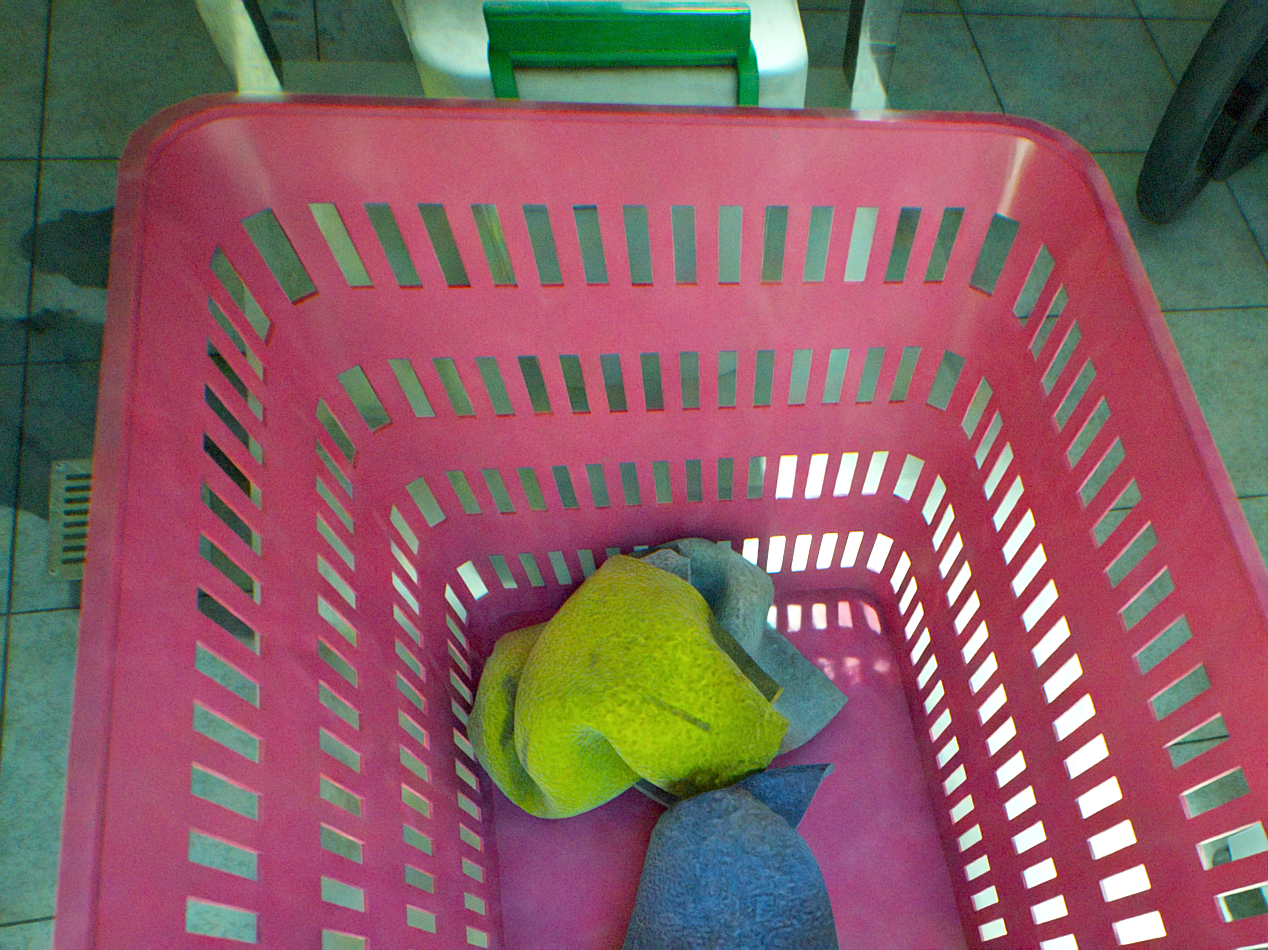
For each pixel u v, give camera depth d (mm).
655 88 301
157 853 156
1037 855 298
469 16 298
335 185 218
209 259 210
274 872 192
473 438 297
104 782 147
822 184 240
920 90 806
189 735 171
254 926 484
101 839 144
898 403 317
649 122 218
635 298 261
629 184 231
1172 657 221
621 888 353
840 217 249
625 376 285
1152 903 240
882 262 264
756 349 285
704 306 267
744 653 320
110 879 144
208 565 187
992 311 278
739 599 336
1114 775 250
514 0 302
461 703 340
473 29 296
